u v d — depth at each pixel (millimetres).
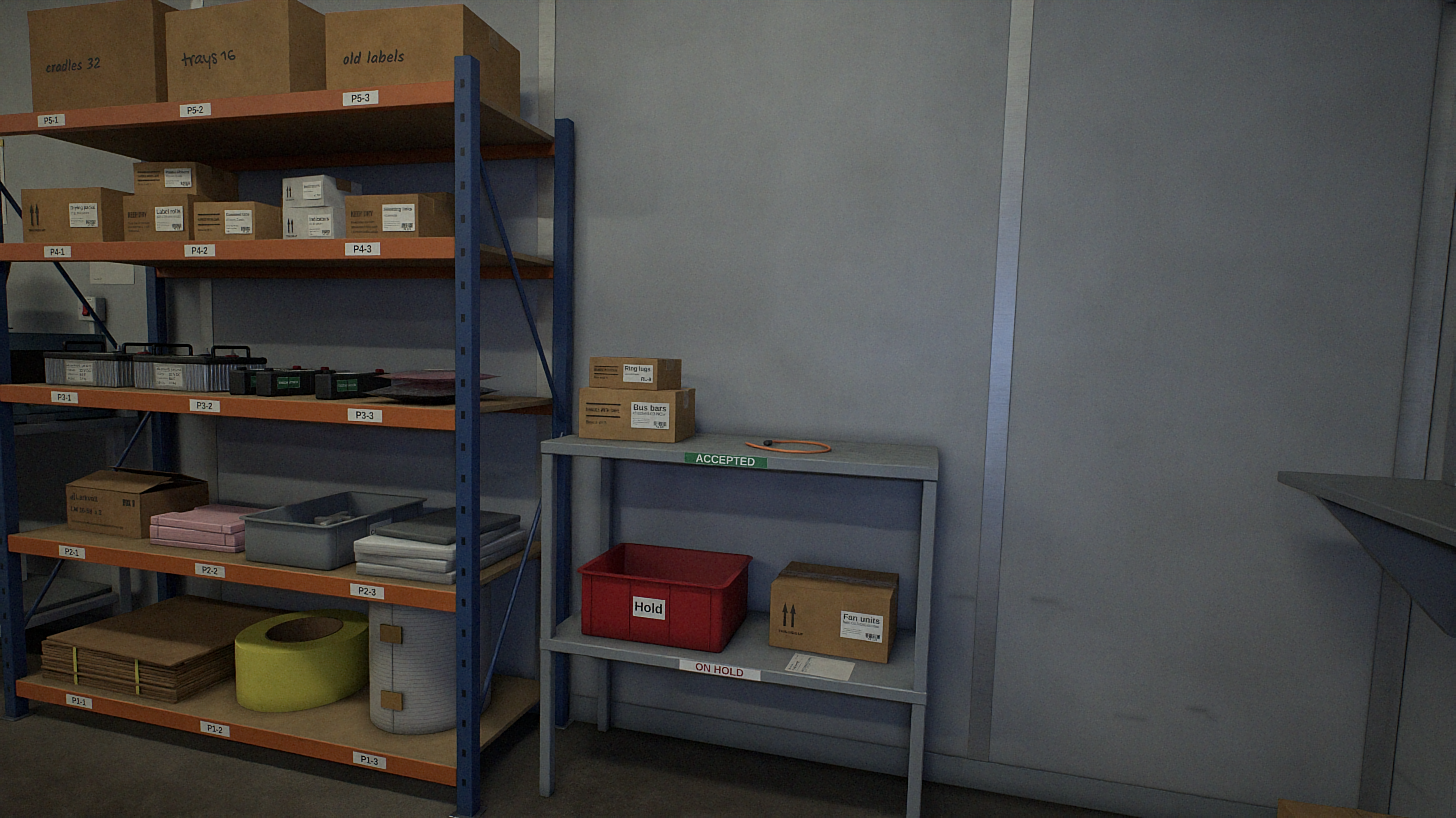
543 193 2207
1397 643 1717
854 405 2016
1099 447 1863
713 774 2036
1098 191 1821
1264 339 1752
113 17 2018
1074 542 1895
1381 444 1707
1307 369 1734
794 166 2010
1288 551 1772
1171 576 1842
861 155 1962
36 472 2852
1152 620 1861
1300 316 1730
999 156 1874
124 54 2017
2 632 2208
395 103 1729
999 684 1970
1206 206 1763
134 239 2083
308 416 1861
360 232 1880
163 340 2592
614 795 1928
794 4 1978
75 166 2684
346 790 1918
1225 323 1771
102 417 2605
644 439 1888
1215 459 1798
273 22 1876
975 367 1927
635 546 2145
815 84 1979
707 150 2070
